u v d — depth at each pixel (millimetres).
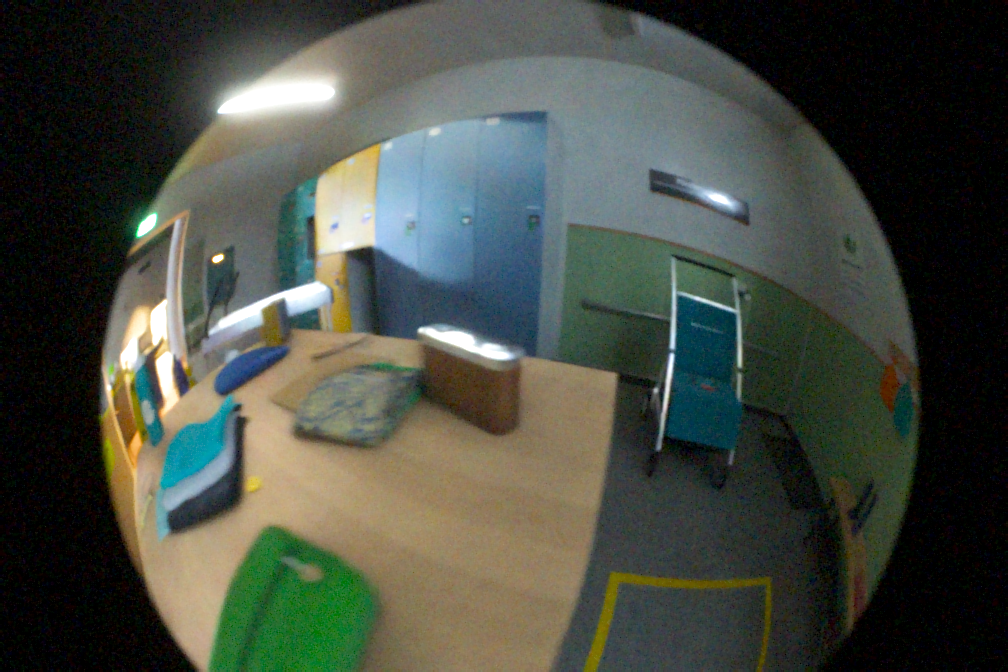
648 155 1325
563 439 305
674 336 1352
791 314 1399
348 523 200
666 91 813
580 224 1787
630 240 1726
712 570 862
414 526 207
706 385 1269
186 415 282
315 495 218
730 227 1358
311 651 69
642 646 650
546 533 208
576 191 1673
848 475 647
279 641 63
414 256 1760
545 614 152
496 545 198
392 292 1943
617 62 731
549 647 131
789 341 1503
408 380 341
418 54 669
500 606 157
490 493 241
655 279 1795
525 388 392
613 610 800
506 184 1367
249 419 297
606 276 1914
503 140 1211
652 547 1019
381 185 1546
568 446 296
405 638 129
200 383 393
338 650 83
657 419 1510
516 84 1208
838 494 583
